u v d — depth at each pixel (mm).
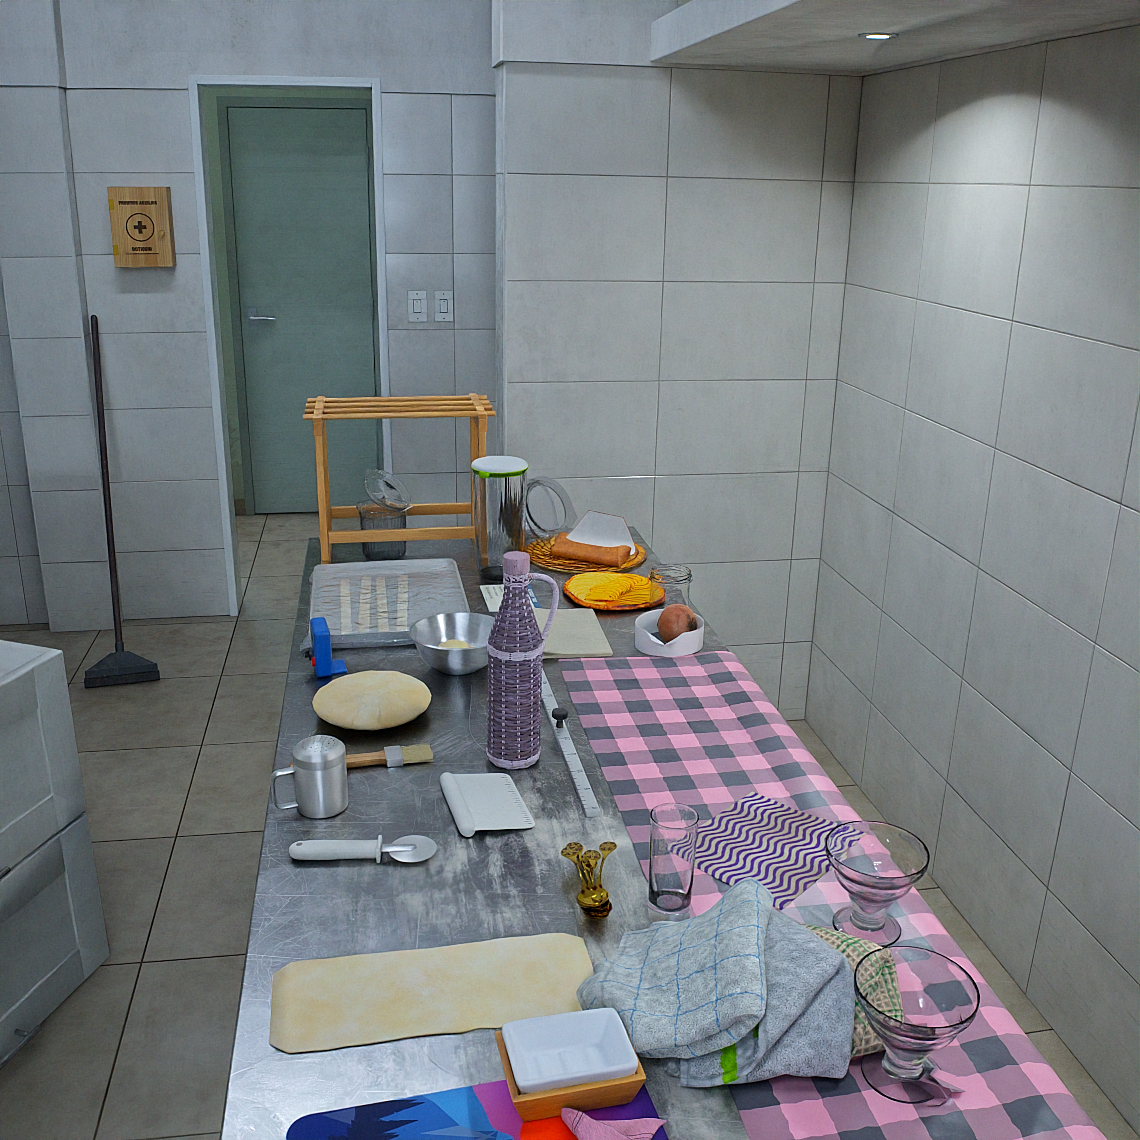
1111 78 2004
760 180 3078
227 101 5125
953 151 2579
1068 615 2222
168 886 2743
